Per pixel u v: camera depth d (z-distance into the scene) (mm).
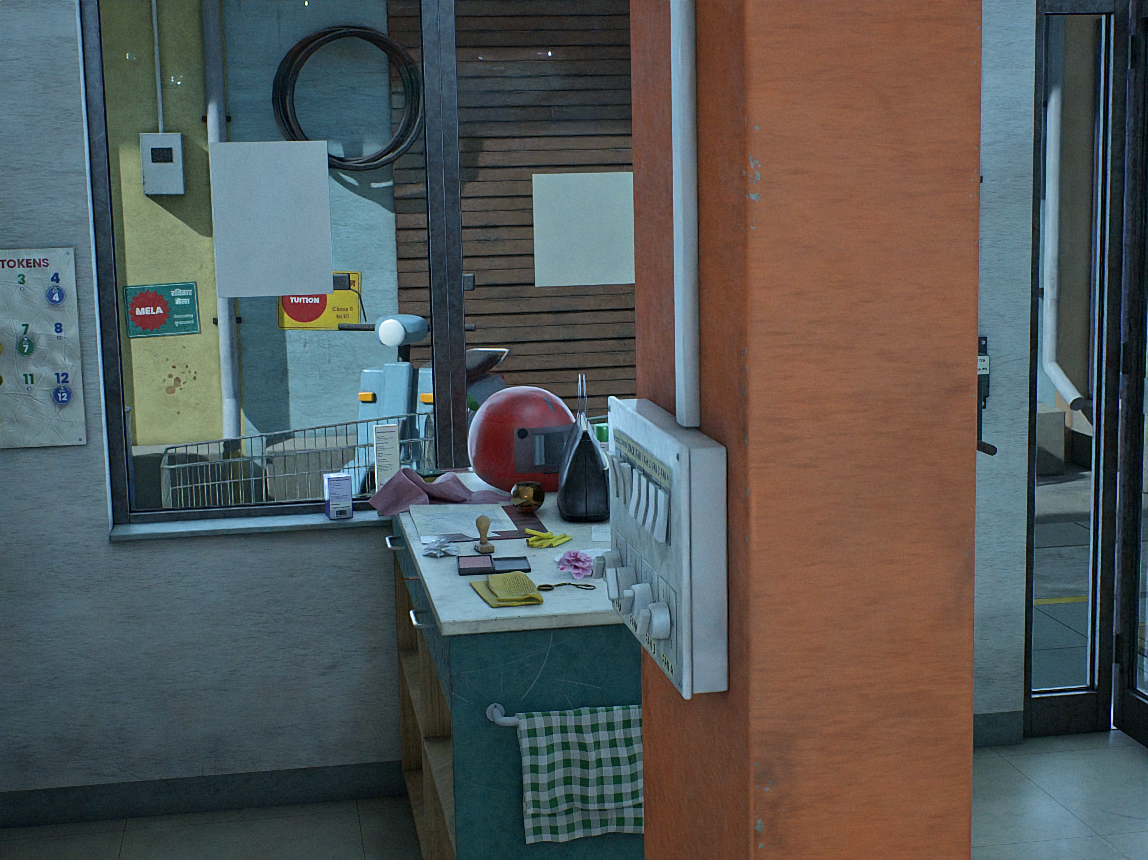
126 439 4628
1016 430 4921
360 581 4659
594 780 3183
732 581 1512
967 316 1457
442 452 4757
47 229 4387
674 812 1788
